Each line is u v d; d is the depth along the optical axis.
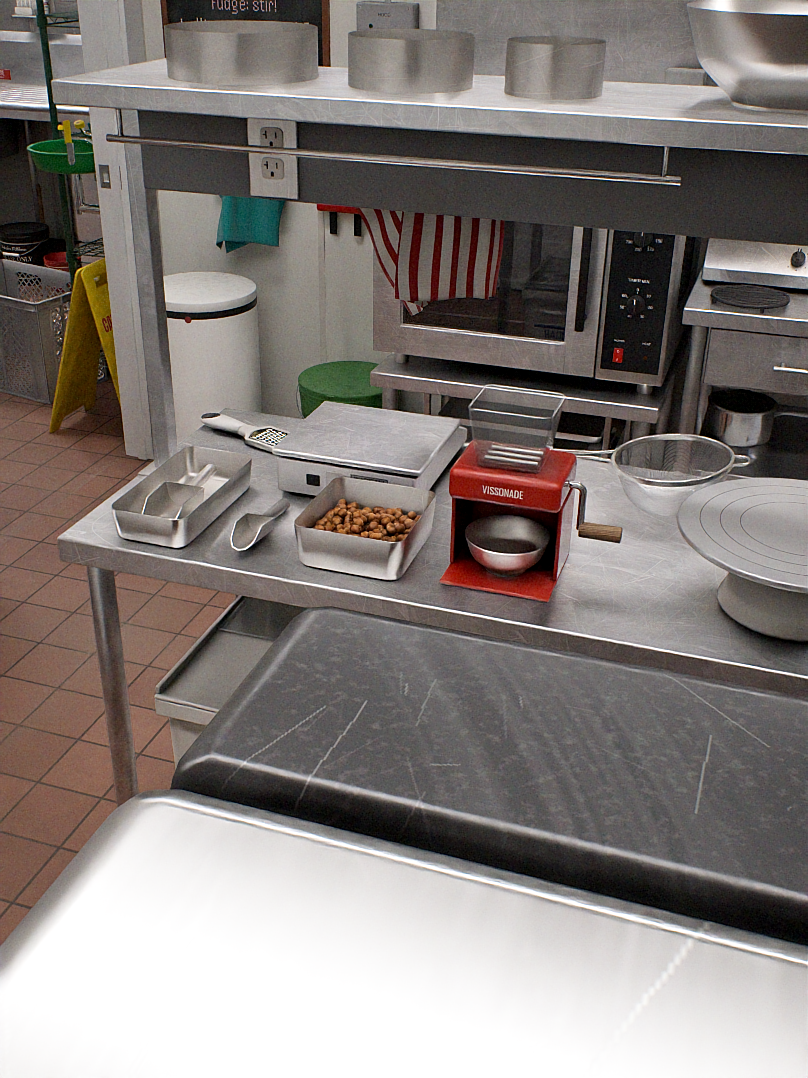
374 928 0.075
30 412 4.479
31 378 4.787
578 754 0.095
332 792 0.091
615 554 1.649
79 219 5.634
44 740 2.702
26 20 5.965
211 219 3.780
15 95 5.704
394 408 3.130
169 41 1.499
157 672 2.950
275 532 1.695
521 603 1.527
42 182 6.348
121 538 1.673
